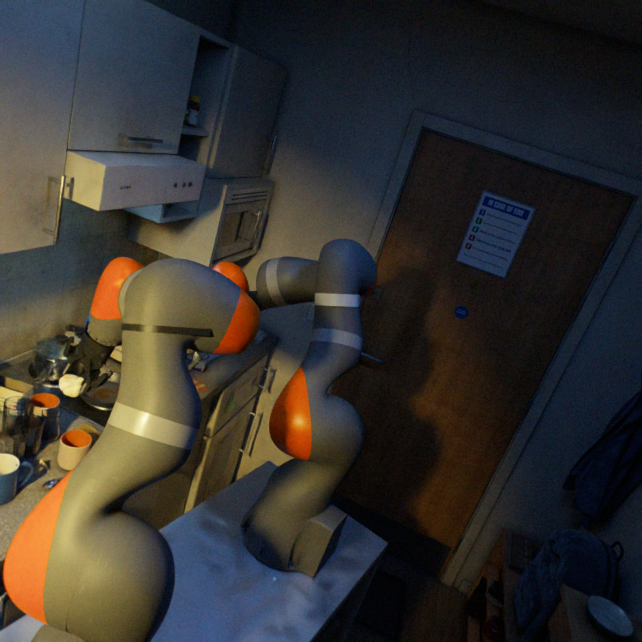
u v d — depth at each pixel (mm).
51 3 1106
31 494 1341
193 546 1353
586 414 2336
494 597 2372
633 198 2076
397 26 2145
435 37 2116
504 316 2328
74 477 776
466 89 2133
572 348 2266
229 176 2170
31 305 1826
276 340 2651
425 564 2786
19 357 1857
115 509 807
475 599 2558
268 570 1355
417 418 2579
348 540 1537
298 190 2448
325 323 1343
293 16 2252
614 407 2293
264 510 1383
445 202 2273
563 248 2185
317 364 1313
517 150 2125
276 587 1315
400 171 2279
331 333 1332
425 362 2491
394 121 2245
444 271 2352
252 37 2325
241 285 1553
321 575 1391
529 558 2385
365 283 1401
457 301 2371
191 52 1617
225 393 2206
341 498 2830
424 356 2485
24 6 1052
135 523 799
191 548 1345
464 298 2358
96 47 1263
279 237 2537
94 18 1225
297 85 2323
